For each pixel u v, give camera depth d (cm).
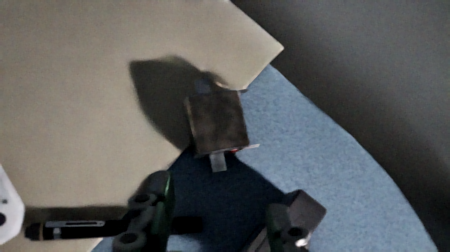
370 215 43.2
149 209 23.8
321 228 42.4
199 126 39.8
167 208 25.5
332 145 44.2
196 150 39.5
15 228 35.6
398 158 54.3
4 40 42.2
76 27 43.3
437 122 43.5
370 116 51.3
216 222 41.3
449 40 34.6
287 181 42.9
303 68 53.7
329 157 43.9
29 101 41.3
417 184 55.9
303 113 44.5
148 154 41.6
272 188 42.6
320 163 43.7
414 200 59.9
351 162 44.1
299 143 43.8
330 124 44.6
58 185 40.1
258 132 43.6
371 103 49.1
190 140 41.8
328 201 43.0
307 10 44.3
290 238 25.2
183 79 43.5
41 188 39.8
